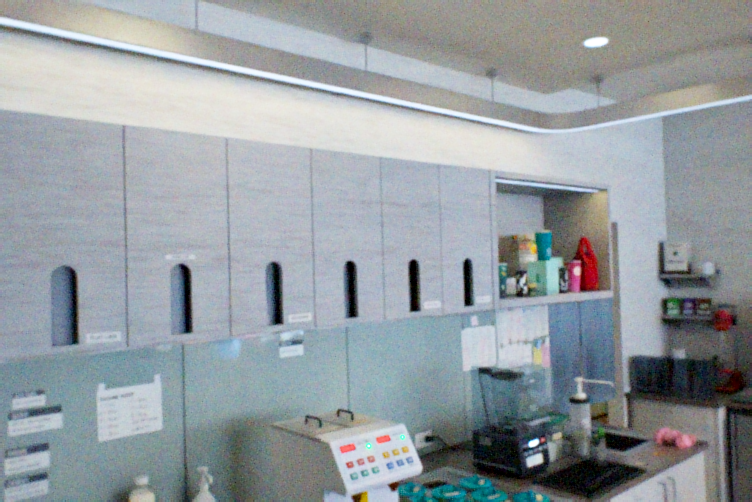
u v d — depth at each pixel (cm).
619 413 459.0
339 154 236.1
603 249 366.7
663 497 296.8
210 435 244.2
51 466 207.2
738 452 412.9
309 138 281.5
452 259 275.2
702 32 300.2
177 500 234.6
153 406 229.8
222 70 254.5
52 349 169.3
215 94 252.1
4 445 198.6
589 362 436.6
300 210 223.6
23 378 202.7
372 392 298.8
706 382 467.9
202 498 224.3
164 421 232.5
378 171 248.6
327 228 231.2
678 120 503.7
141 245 186.1
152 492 214.1
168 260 191.3
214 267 201.1
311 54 283.9
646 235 488.1
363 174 243.5
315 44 285.6
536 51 320.8
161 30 223.2
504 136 374.8
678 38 307.6
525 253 351.8
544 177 323.4
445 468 296.8
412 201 260.4
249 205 210.2
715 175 484.2
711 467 416.3
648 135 496.2
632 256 472.3
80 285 174.5
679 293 503.7
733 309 459.2
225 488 247.5
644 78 407.5
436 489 265.2
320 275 228.3
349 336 290.9
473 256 284.5
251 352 257.2
